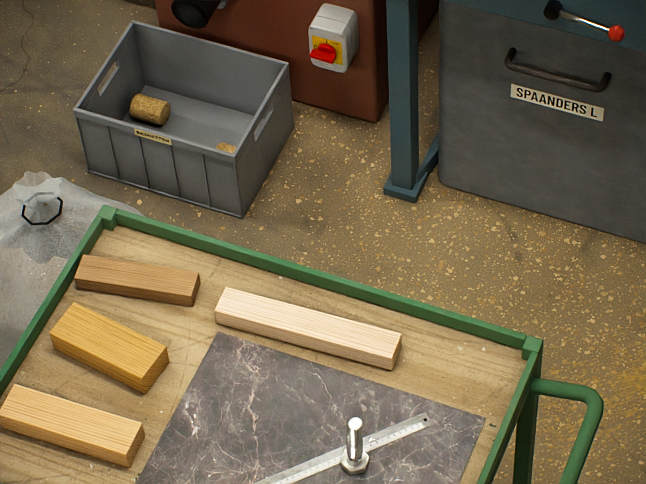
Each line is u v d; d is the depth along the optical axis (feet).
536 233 12.919
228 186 12.907
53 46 14.349
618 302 12.505
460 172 13.021
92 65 14.195
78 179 13.472
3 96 14.041
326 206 13.180
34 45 14.367
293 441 8.888
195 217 13.183
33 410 8.937
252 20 13.276
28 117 13.889
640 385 12.075
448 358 9.149
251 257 9.520
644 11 10.731
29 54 14.308
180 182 13.120
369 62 13.104
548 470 11.711
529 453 9.817
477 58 12.000
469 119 12.521
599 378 12.127
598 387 12.083
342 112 13.687
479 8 11.285
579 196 12.683
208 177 12.922
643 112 11.752
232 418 8.991
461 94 12.350
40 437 8.958
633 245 12.804
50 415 8.913
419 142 13.512
